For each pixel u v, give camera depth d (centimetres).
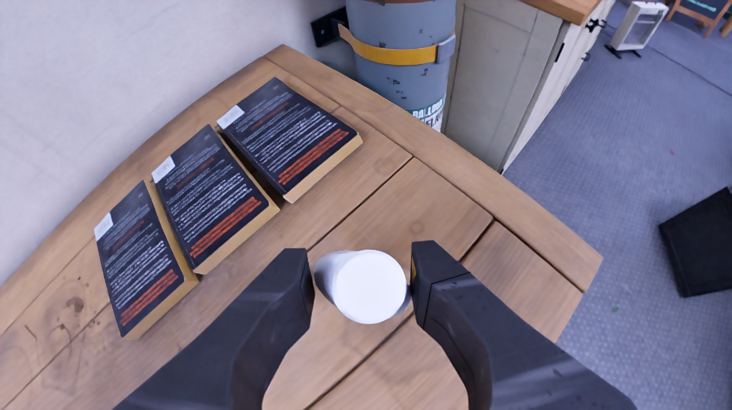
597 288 92.9
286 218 29.2
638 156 120.6
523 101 73.8
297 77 41.7
